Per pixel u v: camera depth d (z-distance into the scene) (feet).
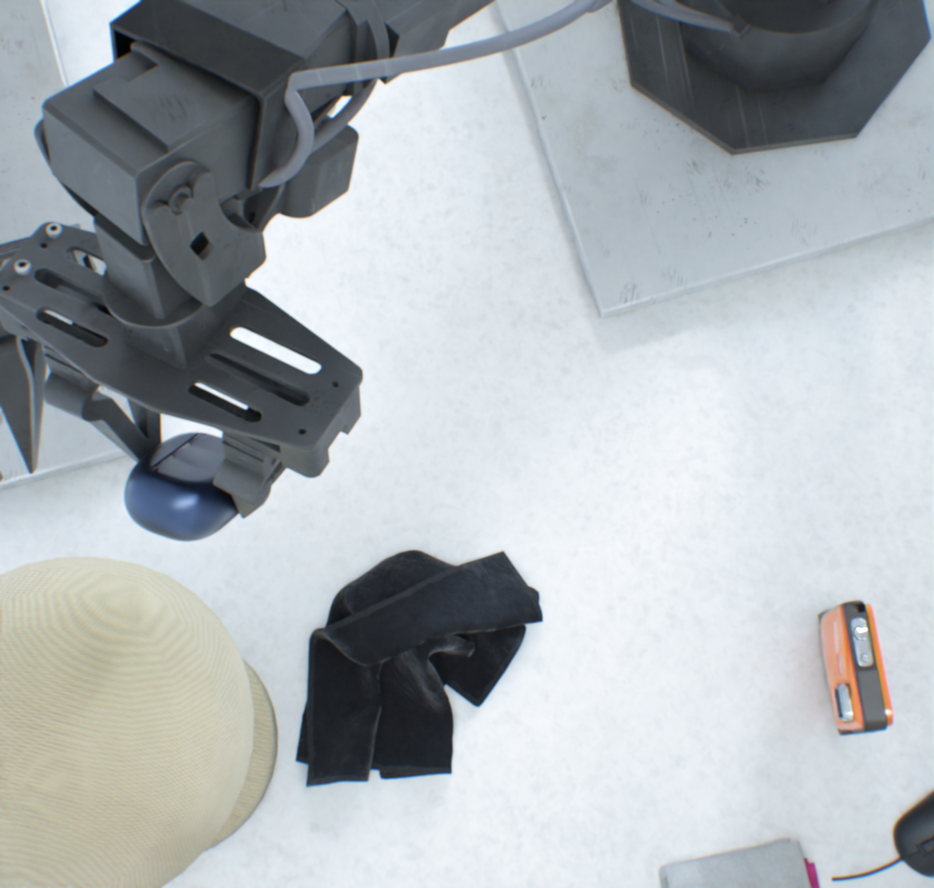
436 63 1.654
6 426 3.236
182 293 1.810
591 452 3.280
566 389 3.312
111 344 1.926
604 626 3.193
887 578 3.217
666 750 3.135
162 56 1.657
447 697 3.111
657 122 3.396
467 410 3.301
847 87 3.382
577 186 3.361
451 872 3.079
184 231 1.656
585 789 3.117
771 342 3.337
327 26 1.719
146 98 1.615
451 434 3.289
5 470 3.214
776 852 3.048
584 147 3.383
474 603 3.110
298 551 3.230
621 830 3.098
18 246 2.447
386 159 3.437
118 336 1.933
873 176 3.365
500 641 3.137
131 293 1.812
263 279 3.371
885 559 3.226
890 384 3.314
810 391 3.311
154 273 1.739
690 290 3.334
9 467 3.215
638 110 3.403
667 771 3.125
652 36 3.411
